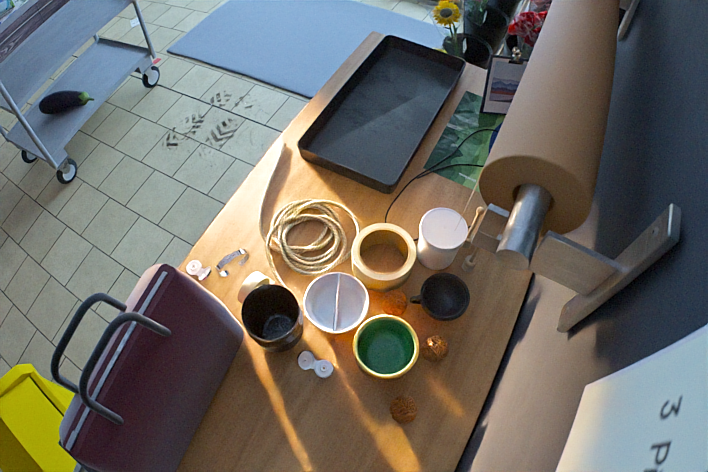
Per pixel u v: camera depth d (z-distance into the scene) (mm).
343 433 596
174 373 482
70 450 376
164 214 1740
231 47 2271
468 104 920
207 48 2265
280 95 2090
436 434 599
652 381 204
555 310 508
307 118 882
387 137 858
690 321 203
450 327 680
